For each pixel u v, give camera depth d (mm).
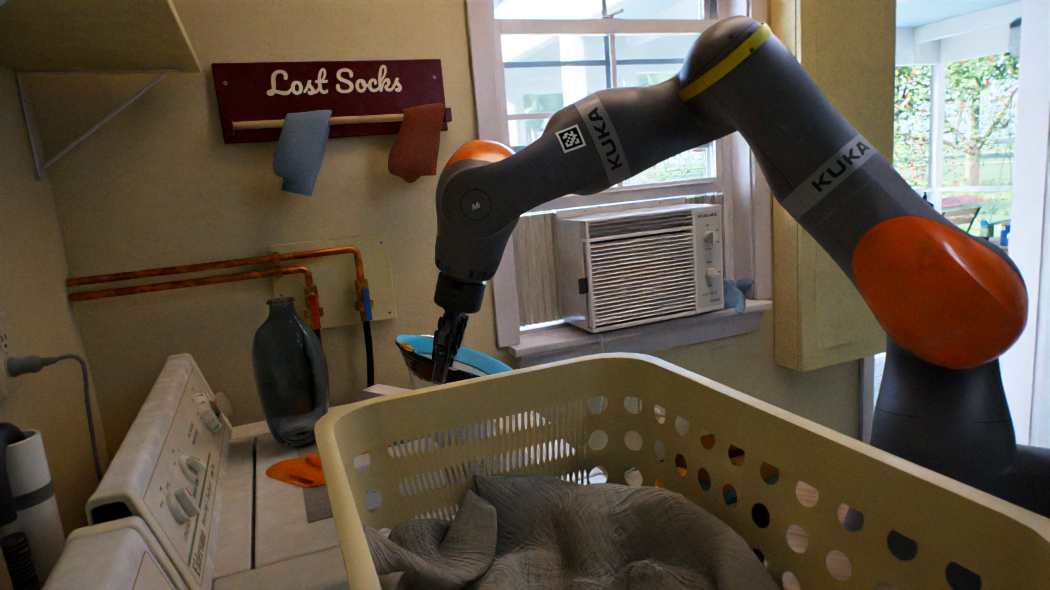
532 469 781
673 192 1899
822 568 544
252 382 1465
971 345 771
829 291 1908
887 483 480
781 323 1970
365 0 1439
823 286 1896
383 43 1466
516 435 774
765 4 1811
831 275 1902
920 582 462
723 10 1869
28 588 766
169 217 1358
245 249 1420
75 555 596
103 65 1177
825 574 541
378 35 1459
